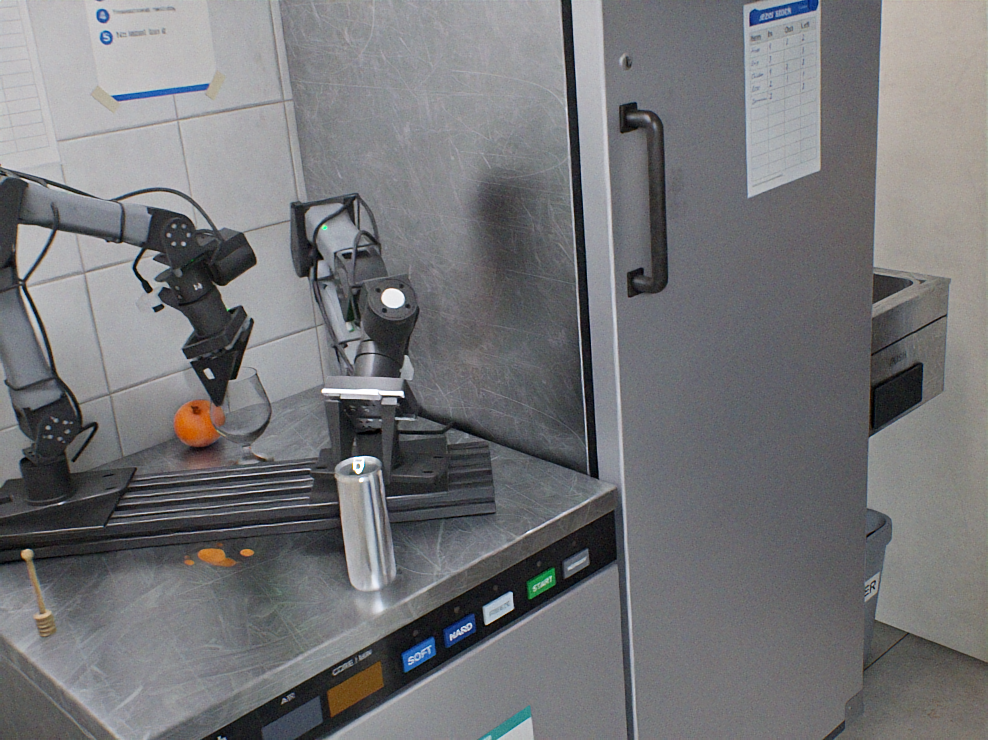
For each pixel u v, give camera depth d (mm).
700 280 1705
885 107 2481
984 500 2584
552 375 1713
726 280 1749
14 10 1677
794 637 2103
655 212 1528
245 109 1958
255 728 1312
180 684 1294
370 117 1845
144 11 1807
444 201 1775
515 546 1538
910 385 2389
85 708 1268
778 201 1801
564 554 1622
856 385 2078
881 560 2617
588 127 1524
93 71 1772
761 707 2071
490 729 1582
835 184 1901
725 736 2006
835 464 2082
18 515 1607
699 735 1948
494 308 1764
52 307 1800
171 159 1885
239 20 1919
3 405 1779
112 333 1875
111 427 1906
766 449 1917
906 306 2329
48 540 1591
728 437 1835
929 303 2392
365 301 1421
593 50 1481
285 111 2011
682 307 1689
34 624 1439
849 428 2091
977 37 2303
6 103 1694
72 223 1561
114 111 1805
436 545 1540
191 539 1601
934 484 2662
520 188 1647
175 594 1478
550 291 1664
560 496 1643
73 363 1841
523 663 1602
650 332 1650
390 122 1813
